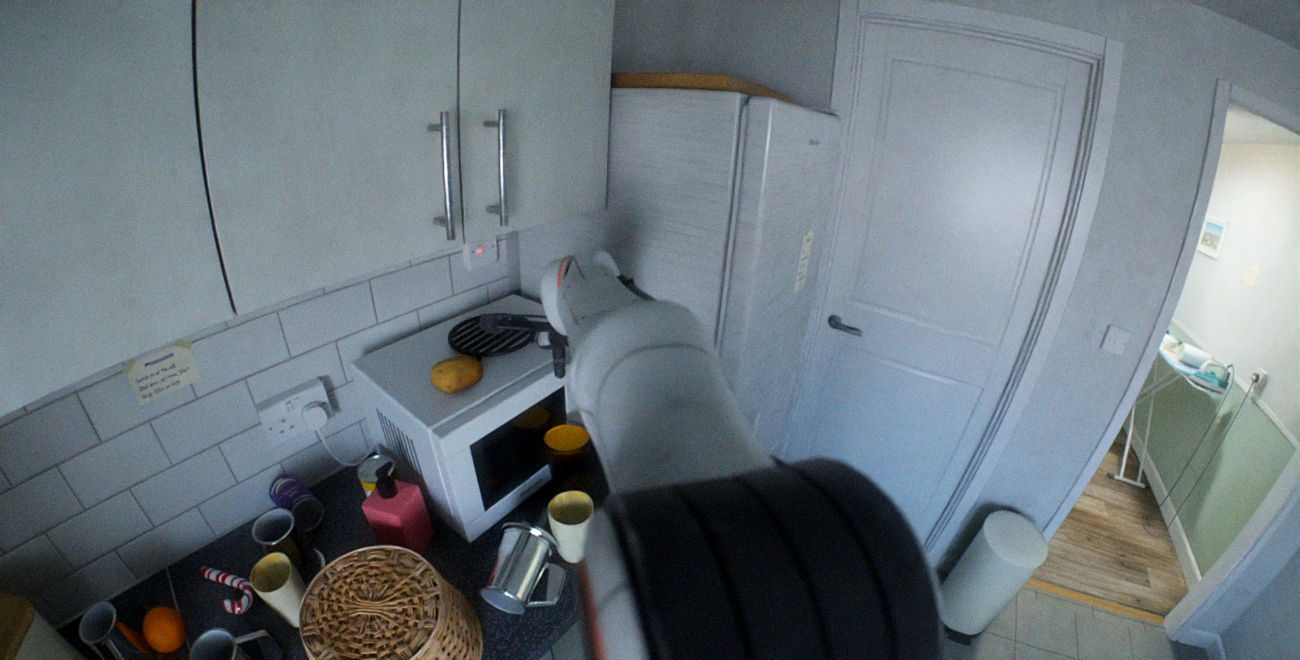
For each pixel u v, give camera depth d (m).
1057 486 1.253
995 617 1.244
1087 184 0.968
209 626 0.440
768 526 0.108
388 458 0.761
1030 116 1.059
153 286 0.293
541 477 0.858
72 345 0.221
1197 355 1.533
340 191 0.457
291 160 0.394
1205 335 1.667
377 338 0.868
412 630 0.463
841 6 1.207
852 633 0.087
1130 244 0.939
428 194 0.563
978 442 1.458
